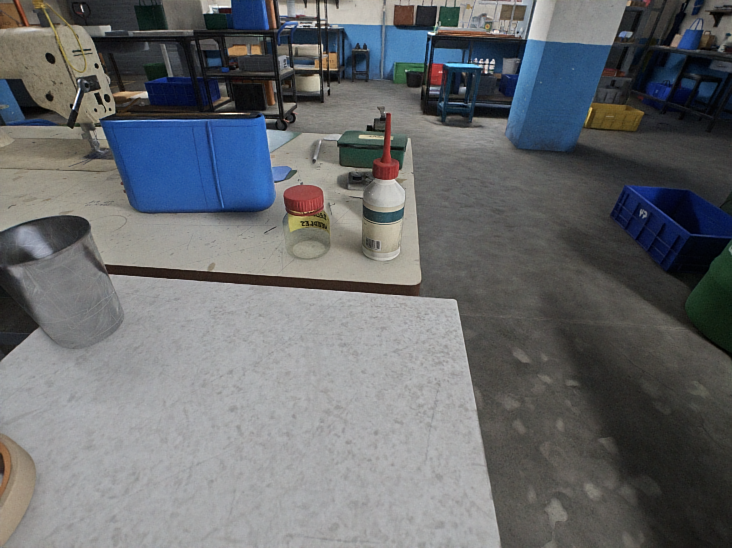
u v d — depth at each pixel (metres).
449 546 0.176
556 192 2.434
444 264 1.691
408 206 0.495
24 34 0.513
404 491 0.197
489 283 1.577
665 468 0.923
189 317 0.307
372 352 0.280
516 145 3.258
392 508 0.190
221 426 0.227
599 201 2.331
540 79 2.884
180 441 0.218
